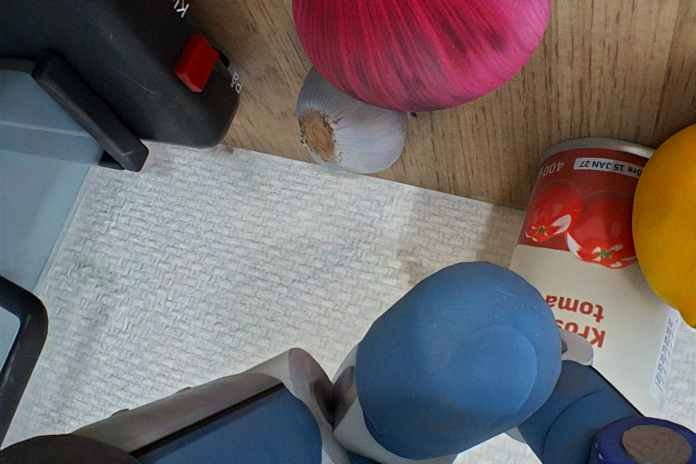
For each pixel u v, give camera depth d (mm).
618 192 322
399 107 222
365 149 328
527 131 352
